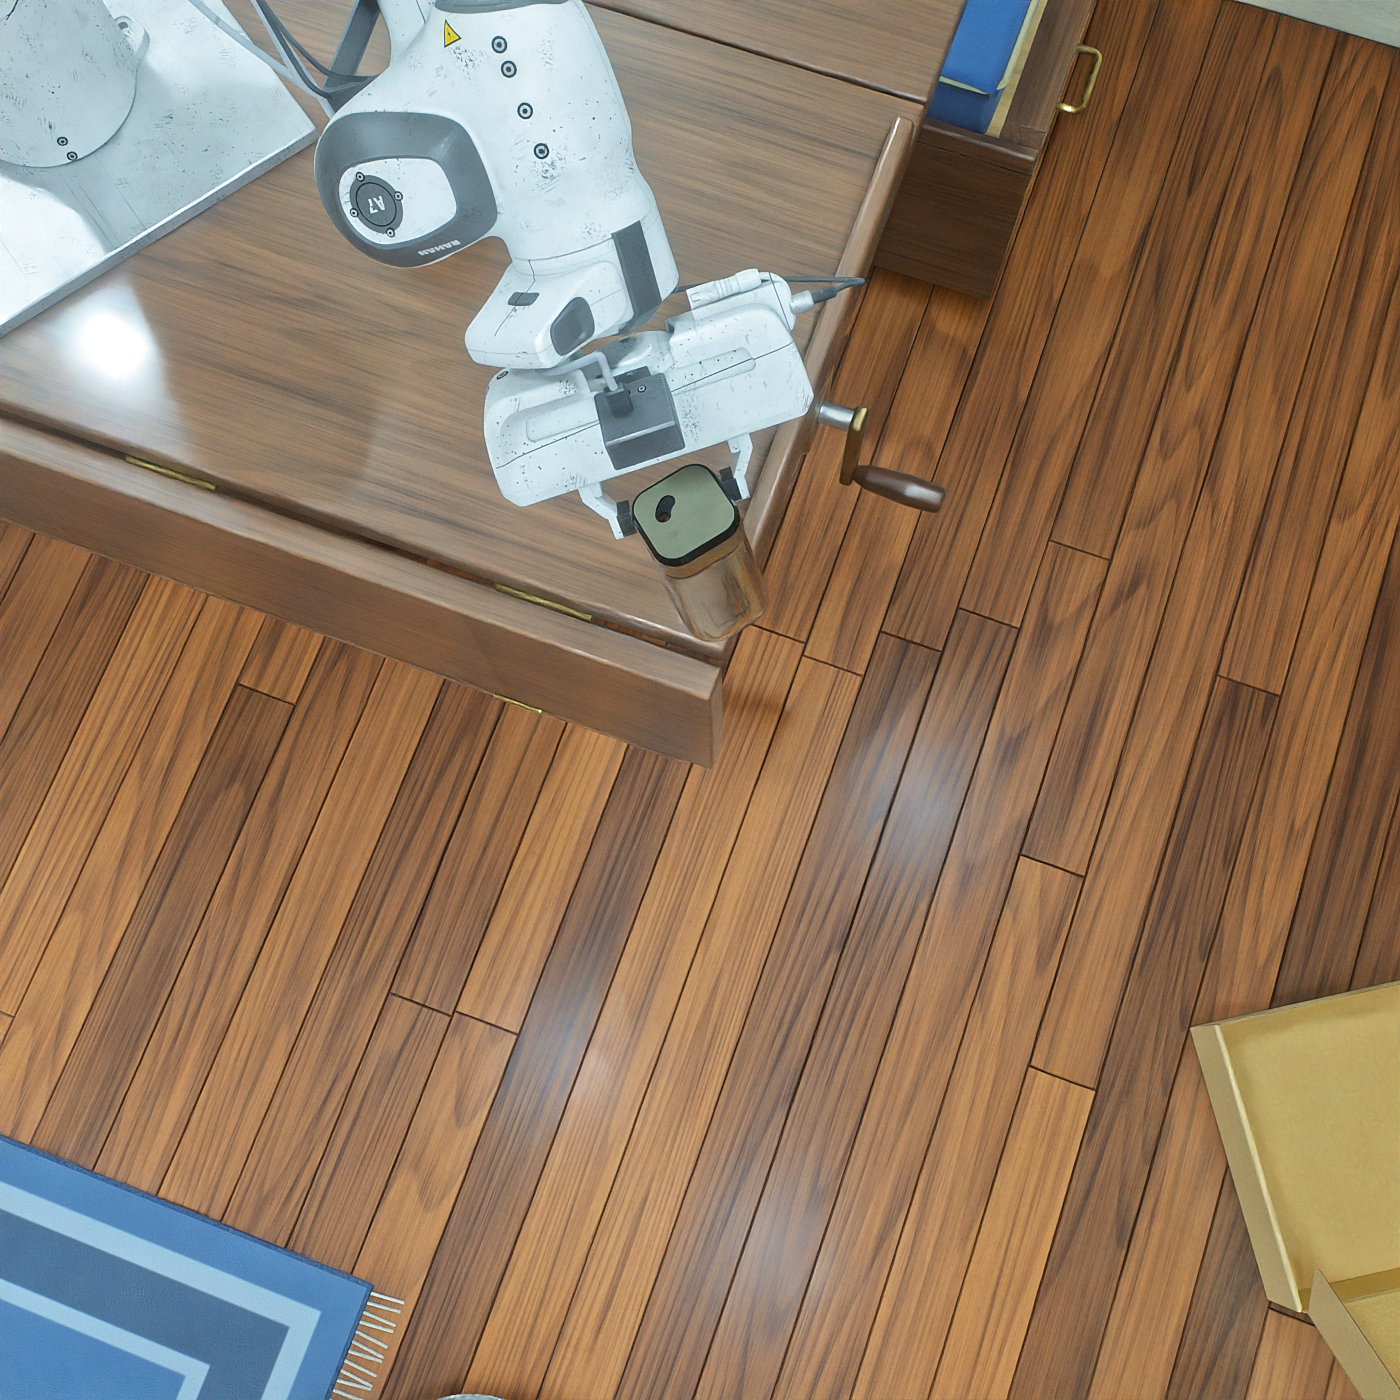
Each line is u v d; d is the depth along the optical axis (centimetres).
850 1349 168.3
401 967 179.6
